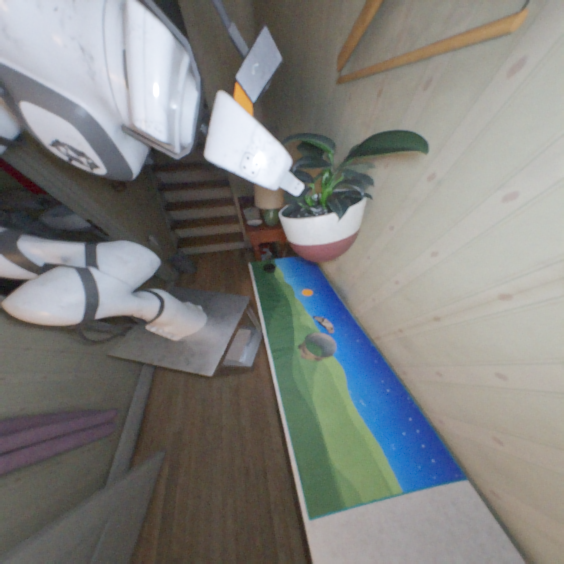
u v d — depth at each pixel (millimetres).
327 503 293
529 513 243
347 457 332
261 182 153
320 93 461
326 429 363
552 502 216
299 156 700
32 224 1526
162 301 395
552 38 142
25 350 586
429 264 291
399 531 272
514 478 250
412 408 386
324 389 417
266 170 145
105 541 553
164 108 112
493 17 168
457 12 189
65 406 651
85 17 98
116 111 136
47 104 129
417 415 377
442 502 292
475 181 210
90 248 281
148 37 89
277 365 460
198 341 536
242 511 719
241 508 725
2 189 1493
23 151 734
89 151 164
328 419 375
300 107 588
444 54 208
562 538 216
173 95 117
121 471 775
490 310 228
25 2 92
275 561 636
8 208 1470
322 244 252
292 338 517
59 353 675
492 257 212
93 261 271
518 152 174
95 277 266
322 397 405
